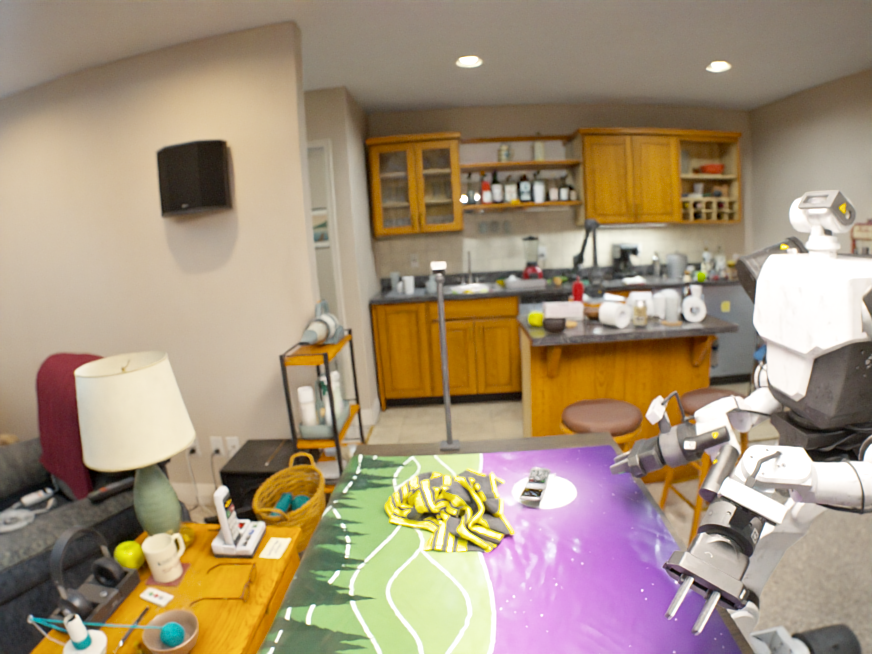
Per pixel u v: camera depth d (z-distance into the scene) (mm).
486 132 3946
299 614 796
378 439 3302
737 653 620
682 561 573
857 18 1717
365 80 2993
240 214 2157
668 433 993
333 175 3190
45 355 2318
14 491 1542
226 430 2390
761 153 3772
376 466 1393
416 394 3795
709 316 2275
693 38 2293
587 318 2411
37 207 2140
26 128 2045
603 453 1375
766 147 3682
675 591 789
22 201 2131
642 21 2121
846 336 639
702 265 3906
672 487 2034
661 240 4110
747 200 4025
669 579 823
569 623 751
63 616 831
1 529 1319
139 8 1552
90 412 971
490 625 765
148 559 1006
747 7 1828
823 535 1771
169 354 2306
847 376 672
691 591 781
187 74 2010
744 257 959
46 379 1576
